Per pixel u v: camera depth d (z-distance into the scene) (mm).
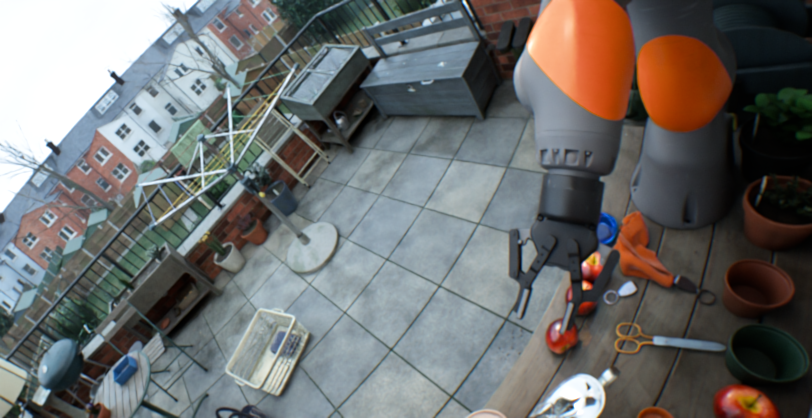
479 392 983
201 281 3062
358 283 2025
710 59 170
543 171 1365
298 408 1646
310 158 3301
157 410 1930
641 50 269
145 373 1819
